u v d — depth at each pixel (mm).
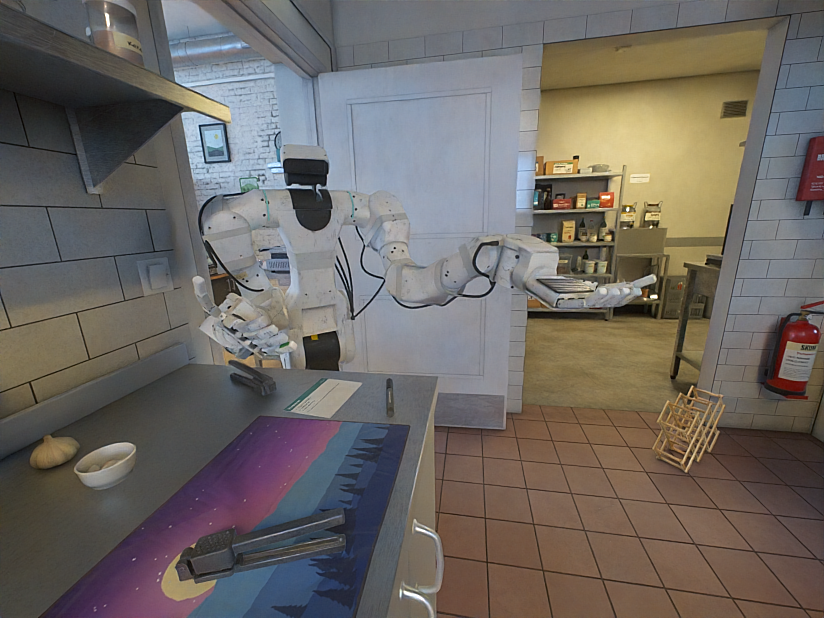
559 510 1514
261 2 1258
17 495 483
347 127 1783
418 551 585
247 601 337
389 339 2049
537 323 4157
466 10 1768
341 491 471
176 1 3900
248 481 495
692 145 3951
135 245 794
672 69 3597
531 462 1814
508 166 1719
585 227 4368
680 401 2352
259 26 1316
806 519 1432
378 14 1844
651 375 2740
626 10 1646
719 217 4080
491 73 1628
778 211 1738
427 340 2015
